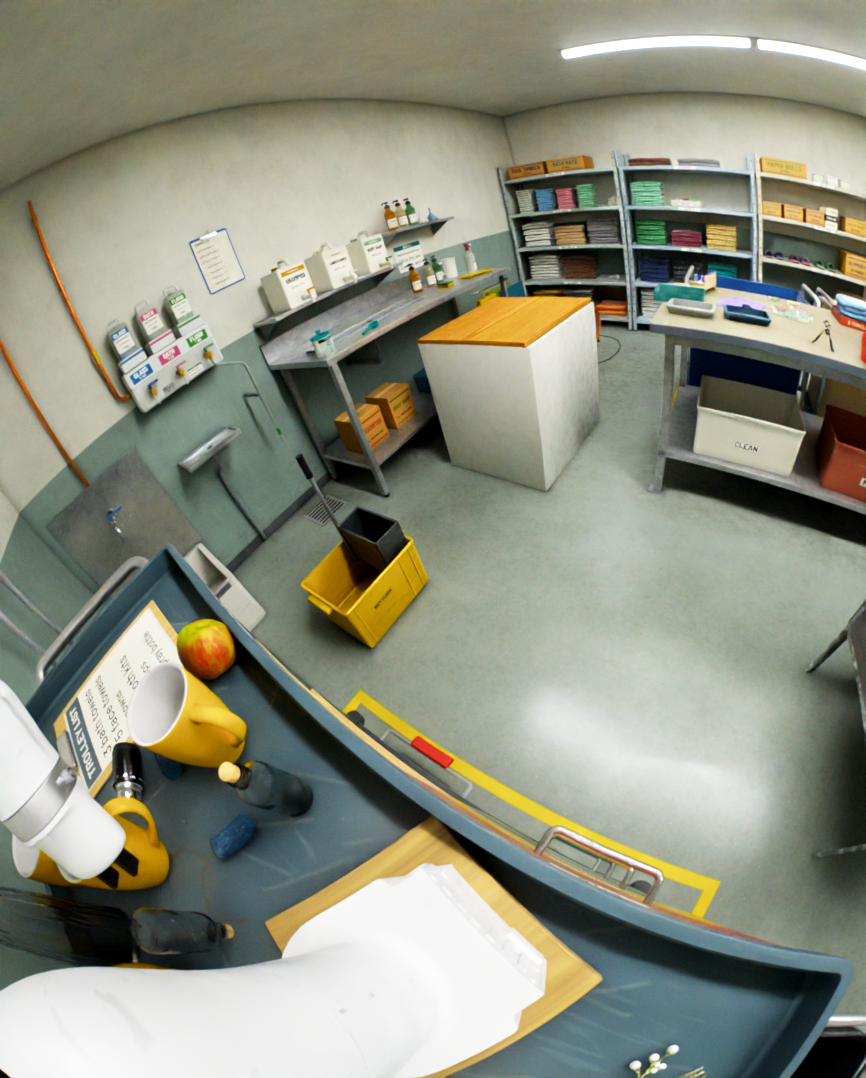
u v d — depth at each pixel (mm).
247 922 193
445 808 230
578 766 1013
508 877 209
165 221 1196
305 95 1298
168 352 1392
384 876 213
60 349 1044
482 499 2026
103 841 137
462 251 2890
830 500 1120
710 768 863
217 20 391
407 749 1189
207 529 1926
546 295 3738
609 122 2182
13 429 957
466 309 3160
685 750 935
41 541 1151
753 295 1344
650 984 113
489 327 1688
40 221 707
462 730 1200
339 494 2397
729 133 1621
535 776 1027
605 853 274
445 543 1861
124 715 374
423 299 2137
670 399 1398
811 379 1690
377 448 2232
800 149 1286
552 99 2131
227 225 1452
